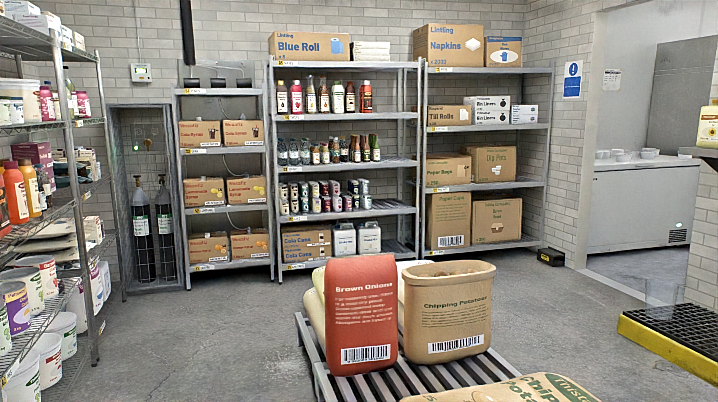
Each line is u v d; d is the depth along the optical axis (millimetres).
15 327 1930
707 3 5185
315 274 2786
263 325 3241
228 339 3057
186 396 2472
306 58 3739
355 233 4119
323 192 4065
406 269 2338
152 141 3940
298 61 3692
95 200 3959
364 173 4524
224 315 3406
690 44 4751
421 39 4110
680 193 4676
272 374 2653
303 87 4233
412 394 2455
